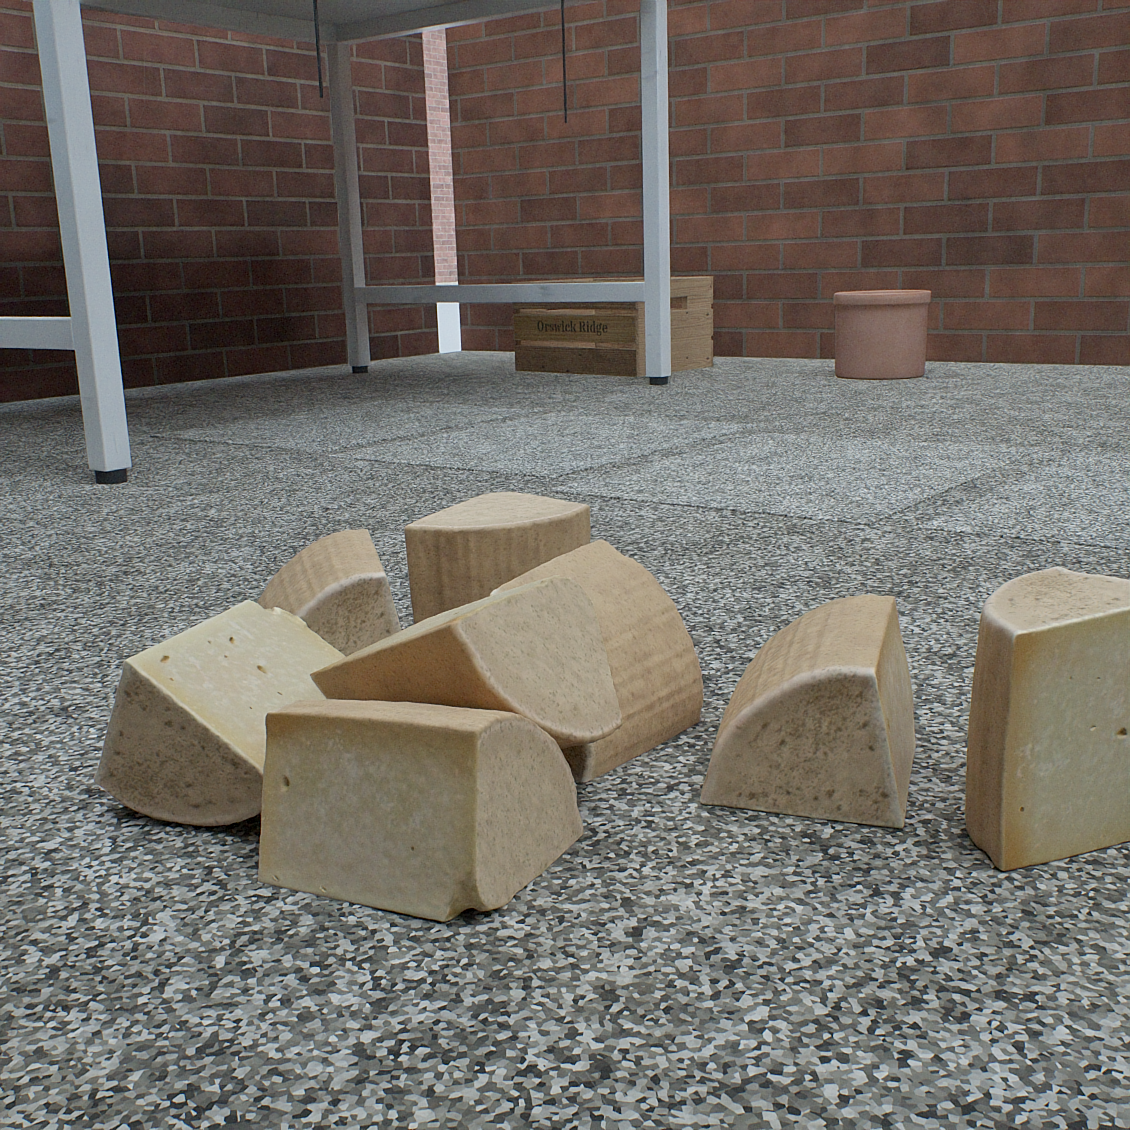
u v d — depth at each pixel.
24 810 0.688
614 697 0.668
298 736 0.586
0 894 0.596
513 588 0.701
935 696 0.817
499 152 3.788
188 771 0.645
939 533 1.276
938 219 3.060
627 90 3.489
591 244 3.663
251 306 3.363
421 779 0.556
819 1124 0.422
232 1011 0.496
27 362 2.883
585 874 0.597
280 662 0.696
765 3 3.205
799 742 0.640
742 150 3.324
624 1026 0.479
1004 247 2.983
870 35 3.066
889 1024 0.475
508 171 3.783
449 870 0.550
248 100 3.279
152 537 1.377
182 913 0.573
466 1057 0.463
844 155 3.165
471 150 3.848
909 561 1.167
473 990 0.505
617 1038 0.471
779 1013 0.484
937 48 2.980
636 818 0.654
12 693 0.880
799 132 3.222
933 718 0.779
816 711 0.634
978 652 0.606
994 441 1.854
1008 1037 0.465
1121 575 1.096
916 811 0.652
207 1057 0.468
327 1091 0.447
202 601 1.107
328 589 0.838
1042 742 0.580
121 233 3.034
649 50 2.630
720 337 3.477
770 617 1.004
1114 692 0.589
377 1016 0.490
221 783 0.640
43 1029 0.489
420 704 0.588
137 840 0.648
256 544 1.326
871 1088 0.439
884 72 3.064
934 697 0.815
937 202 3.053
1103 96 2.792
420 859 0.557
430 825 0.554
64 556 1.299
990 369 2.903
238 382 3.179
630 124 3.506
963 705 0.800
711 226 3.423
